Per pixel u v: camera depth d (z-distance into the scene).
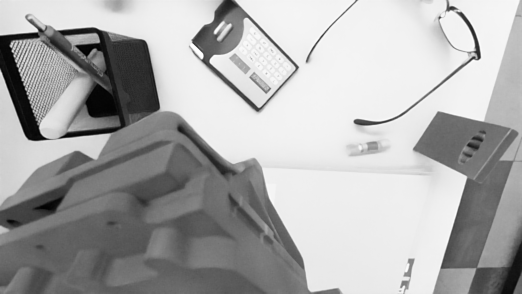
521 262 1.345
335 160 0.335
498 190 1.250
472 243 1.331
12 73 0.195
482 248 1.344
